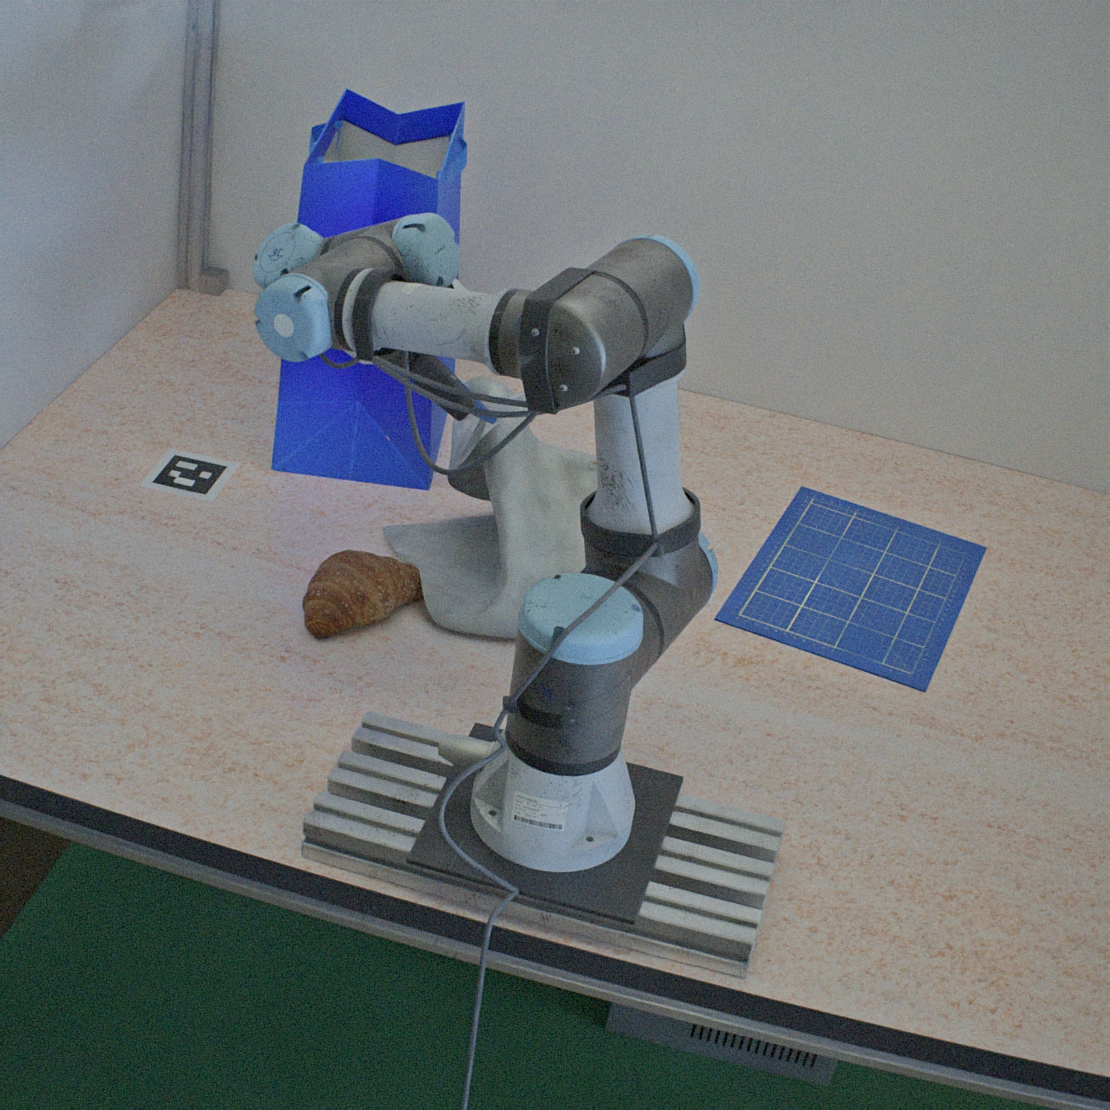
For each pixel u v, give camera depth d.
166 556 1.706
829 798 1.524
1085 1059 1.289
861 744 1.593
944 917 1.411
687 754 1.552
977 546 1.905
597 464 1.343
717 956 1.325
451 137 1.778
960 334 1.999
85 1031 1.987
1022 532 1.948
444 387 1.245
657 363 1.268
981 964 1.369
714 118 1.942
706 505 1.910
